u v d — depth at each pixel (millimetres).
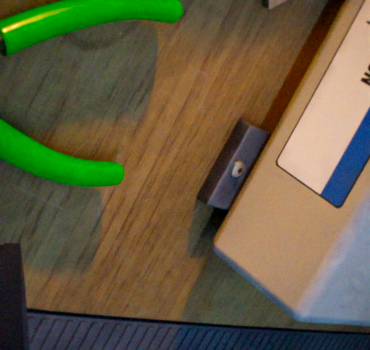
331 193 365
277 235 380
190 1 337
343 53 373
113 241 377
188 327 446
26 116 315
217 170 391
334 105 372
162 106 356
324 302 371
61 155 324
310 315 369
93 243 370
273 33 376
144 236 388
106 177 338
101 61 325
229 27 358
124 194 367
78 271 373
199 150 383
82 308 386
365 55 366
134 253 390
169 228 396
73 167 326
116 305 400
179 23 340
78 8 293
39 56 306
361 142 360
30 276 356
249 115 393
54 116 324
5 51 288
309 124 378
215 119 380
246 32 365
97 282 384
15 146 303
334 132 369
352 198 359
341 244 360
